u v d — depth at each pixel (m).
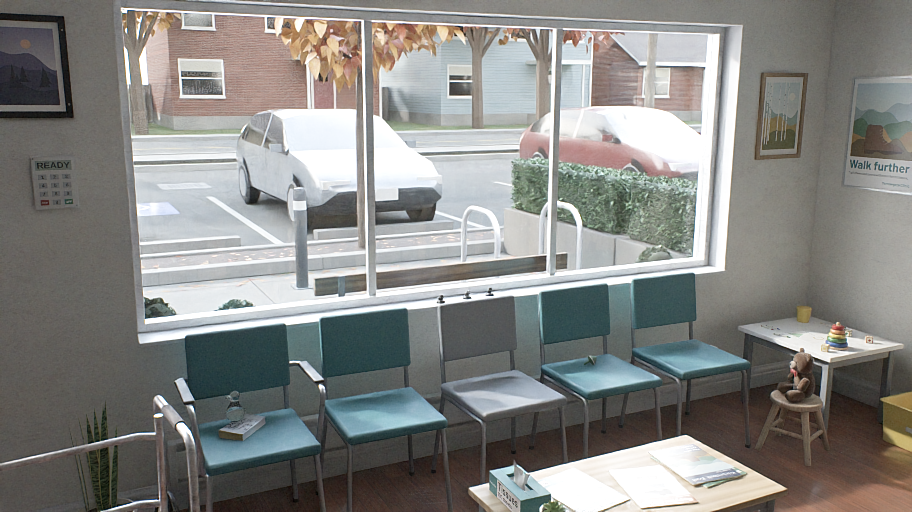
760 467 3.986
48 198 3.111
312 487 3.756
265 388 3.417
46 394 3.256
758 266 4.891
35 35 3.015
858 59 4.680
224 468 2.979
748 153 4.694
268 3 3.406
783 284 5.013
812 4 4.703
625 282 4.438
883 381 4.473
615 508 2.732
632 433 4.356
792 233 4.968
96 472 3.101
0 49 2.976
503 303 3.892
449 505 3.450
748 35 4.535
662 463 3.048
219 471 2.973
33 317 3.185
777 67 4.673
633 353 4.295
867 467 4.003
